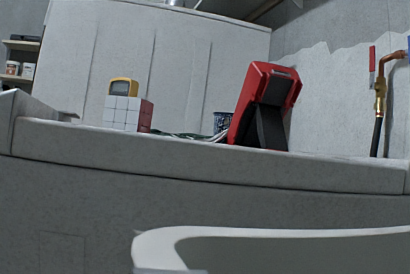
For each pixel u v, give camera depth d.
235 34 1.154
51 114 0.580
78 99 1.013
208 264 0.194
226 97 1.143
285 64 1.352
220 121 0.807
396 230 0.244
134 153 0.362
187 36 1.108
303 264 0.213
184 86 1.105
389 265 0.236
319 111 1.091
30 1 2.365
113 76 1.044
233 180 0.392
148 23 1.074
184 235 0.185
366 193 0.450
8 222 0.322
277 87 0.602
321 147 1.055
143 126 0.512
